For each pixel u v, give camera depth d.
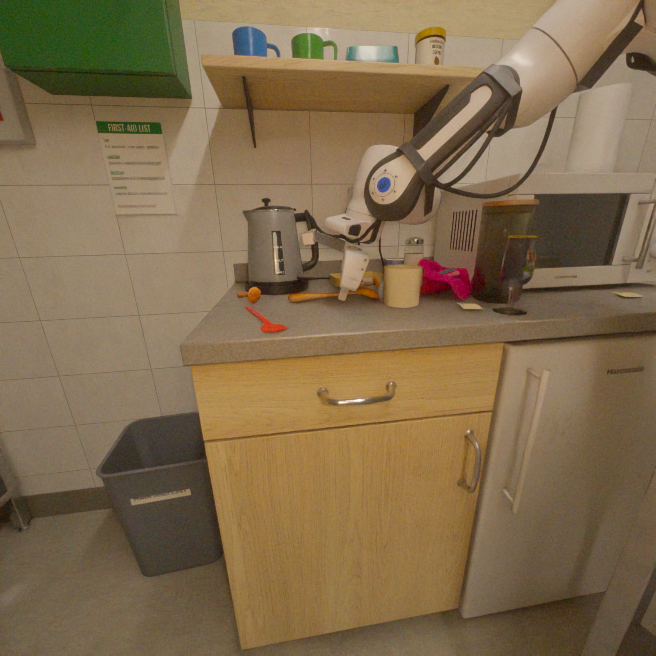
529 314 0.574
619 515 0.775
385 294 0.657
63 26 0.663
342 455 0.596
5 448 1.097
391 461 0.618
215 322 0.569
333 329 0.514
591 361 0.608
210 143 0.896
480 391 0.595
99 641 0.830
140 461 1.074
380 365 0.545
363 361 0.538
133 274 0.977
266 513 0.614
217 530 0.990
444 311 0.608
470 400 0.598
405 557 0.714
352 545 0.677
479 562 0.755
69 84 0.756
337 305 0.674
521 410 0.622
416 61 0.809
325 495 0.621
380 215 0.521
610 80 0.998
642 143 1.078
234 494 0.588
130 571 1.000
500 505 0.701
